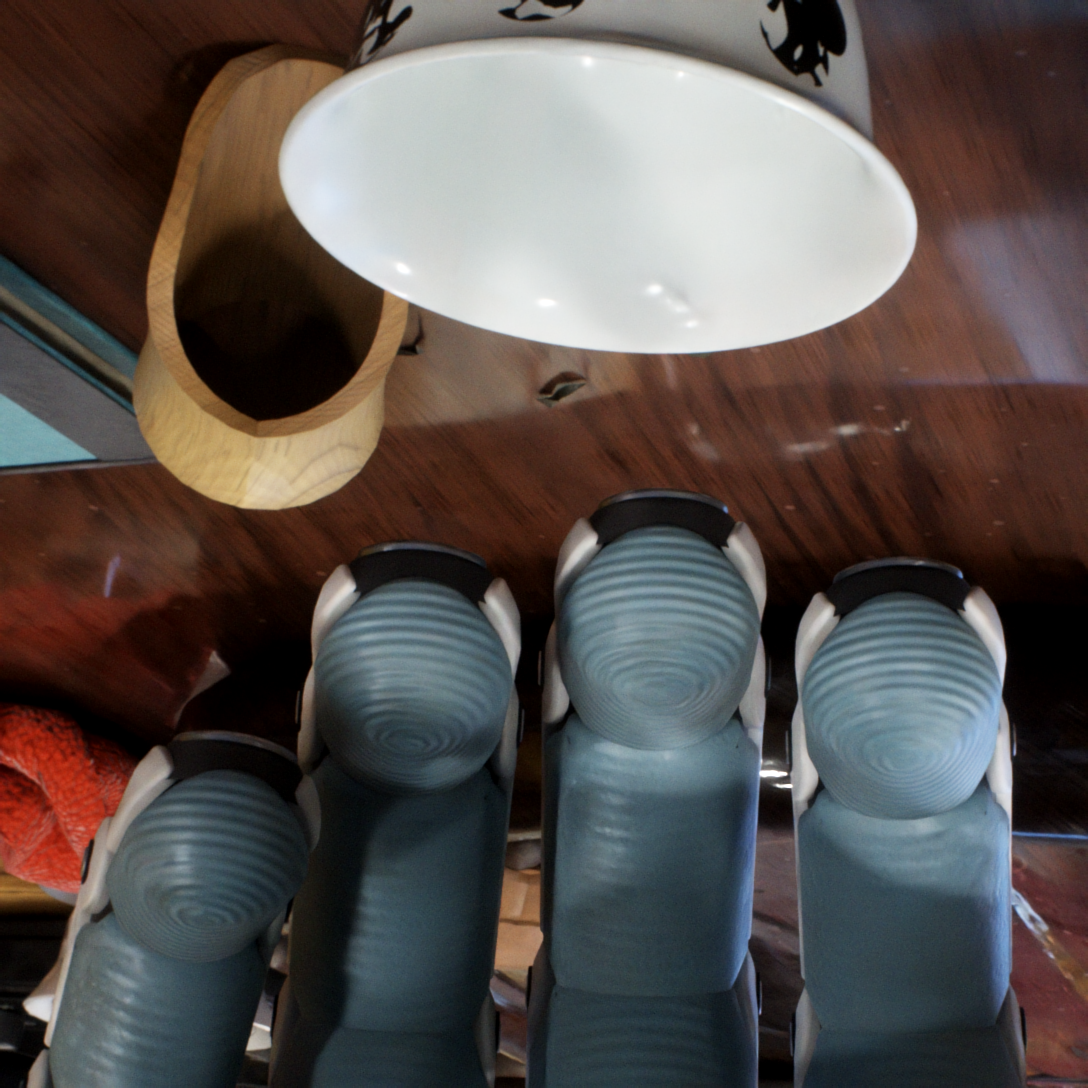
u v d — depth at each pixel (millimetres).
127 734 847
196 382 485
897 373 528
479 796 191
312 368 521
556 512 621
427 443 589
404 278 392
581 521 180
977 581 634
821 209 382
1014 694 624
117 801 840
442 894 194
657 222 400
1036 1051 953
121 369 563
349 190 376
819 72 343
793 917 793
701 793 196
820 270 383
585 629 178
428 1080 198
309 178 366
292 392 519
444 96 390
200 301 512
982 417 544
